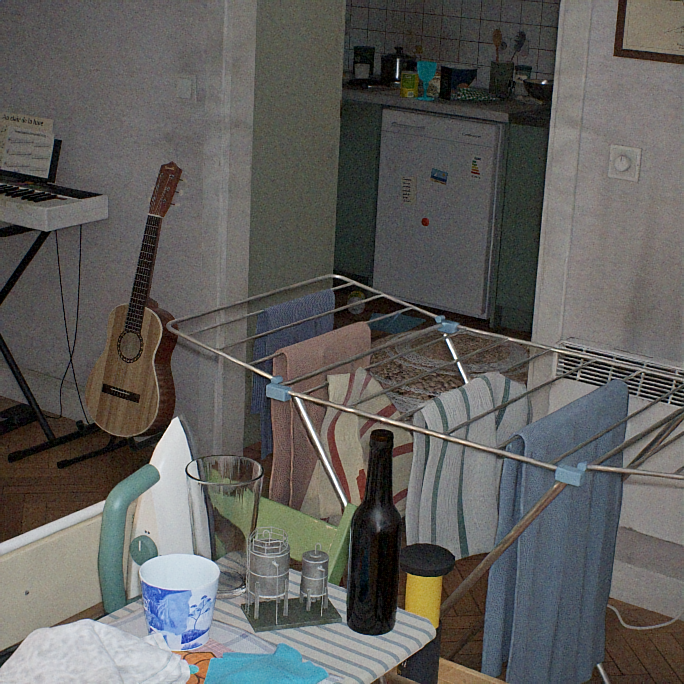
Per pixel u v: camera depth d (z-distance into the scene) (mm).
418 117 6115
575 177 3627
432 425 2357
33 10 4615
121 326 4418
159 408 4337
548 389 3797
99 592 1836
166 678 1480
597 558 2558
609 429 2301
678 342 3573
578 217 3660
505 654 2431
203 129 4310
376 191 6364
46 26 4597
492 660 2373
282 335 2735
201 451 4570
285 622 1618
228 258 4368
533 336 3803
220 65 4202
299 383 2564
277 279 4673
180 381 4581
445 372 4320
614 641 3591
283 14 4417
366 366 2723
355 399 2489
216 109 4245
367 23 6864
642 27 3440
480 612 3707
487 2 6475
